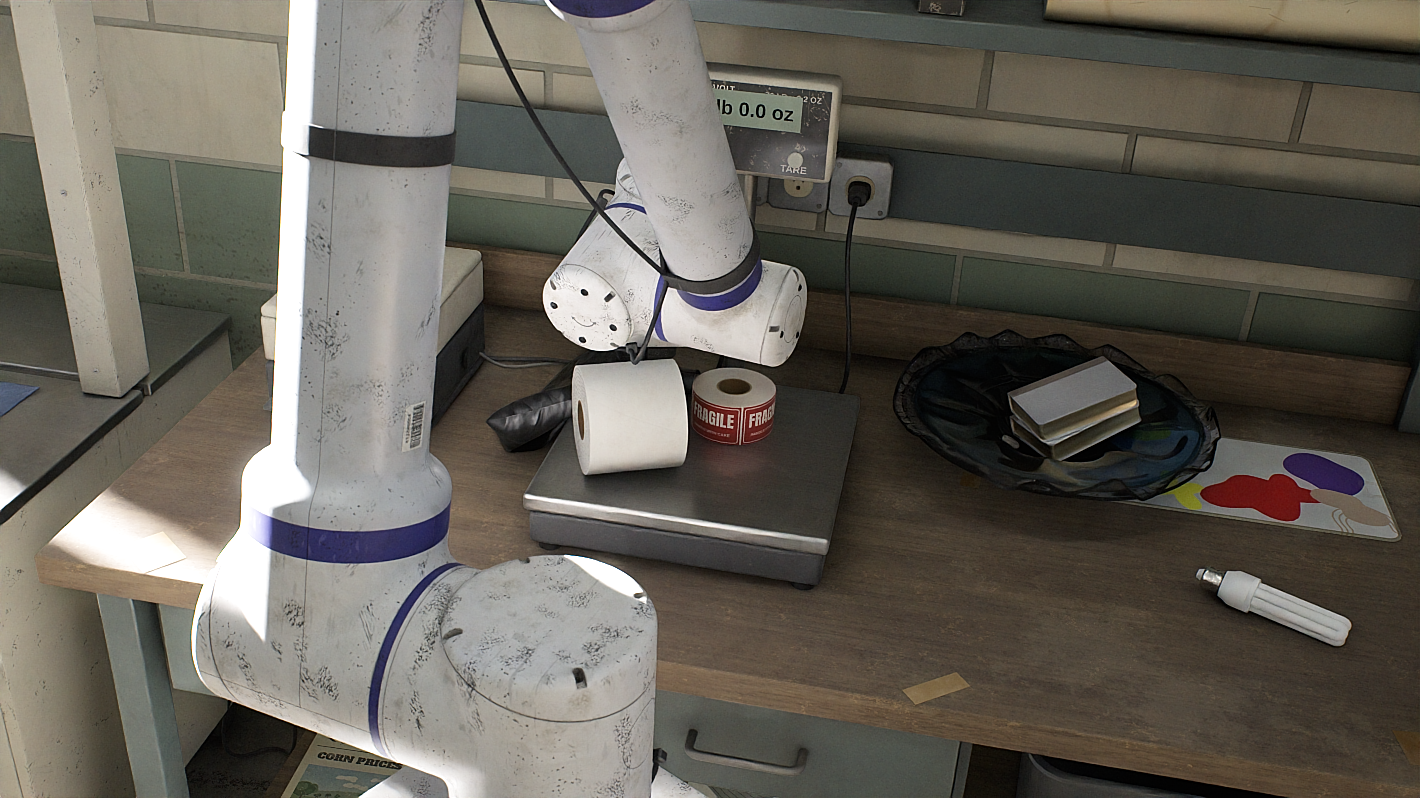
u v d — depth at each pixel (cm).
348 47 94.2
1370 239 186.2
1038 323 199.0
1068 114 189.9
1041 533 167.9
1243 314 198.2
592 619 102.9
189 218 224.4
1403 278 191.4
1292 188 188.7
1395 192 186.3
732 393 171.3
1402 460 187.4
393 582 105.5
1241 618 155.1
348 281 99.0
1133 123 188.7
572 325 141.8
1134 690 143.6
